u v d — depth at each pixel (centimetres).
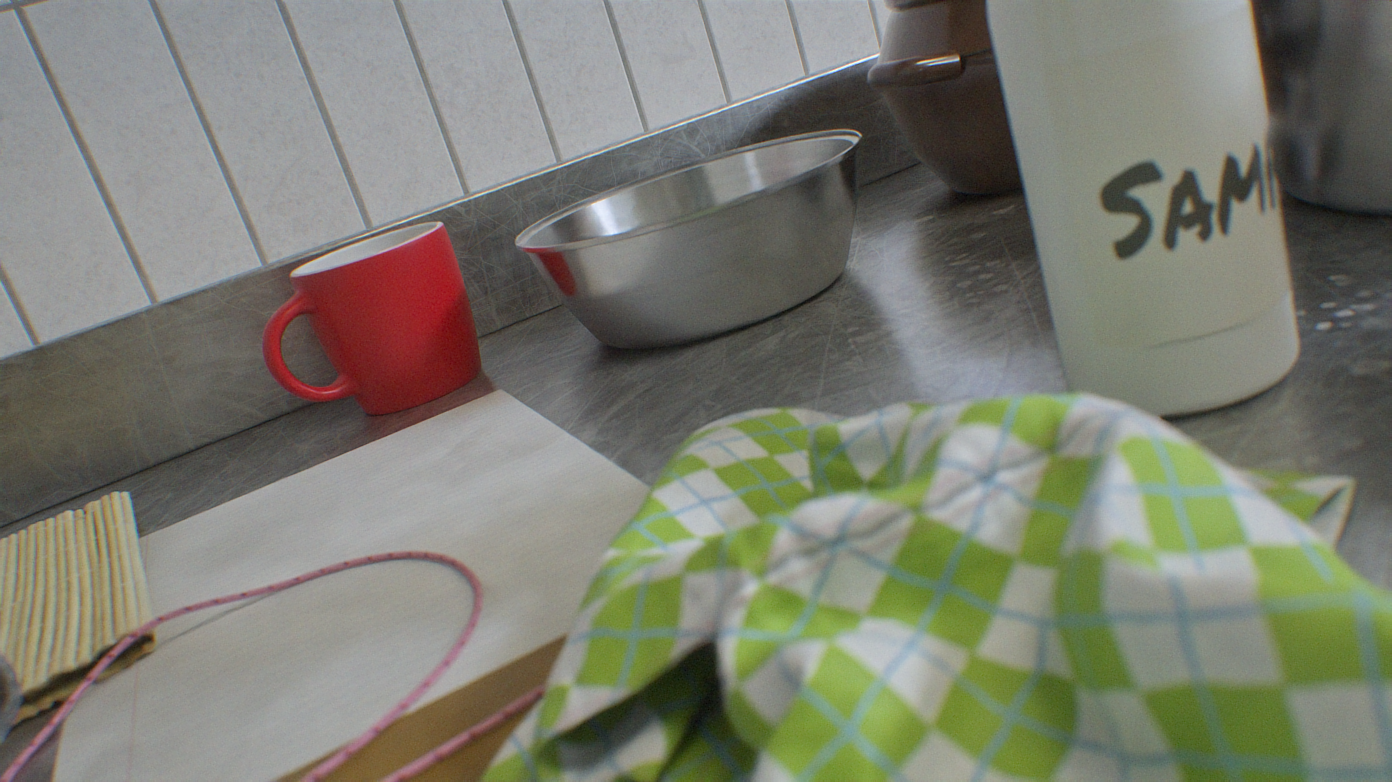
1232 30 32.2
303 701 35.1
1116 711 20.8
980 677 23.3
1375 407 32.7
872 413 36.9
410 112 74.9
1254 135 33.3
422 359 63.7
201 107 69.9
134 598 45.4
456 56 75.5
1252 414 34.5
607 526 40.7
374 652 36.8
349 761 31.0
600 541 39.7
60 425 67.5
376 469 55.5
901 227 70.9
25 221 67.0
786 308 60.0
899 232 69.8
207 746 34.2
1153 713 20.0
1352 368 35.4
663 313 58.5
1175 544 22.8
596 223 71.6
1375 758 16.9
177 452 70.3
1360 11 44.0
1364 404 33.0
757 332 58.5
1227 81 32.4
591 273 58.2
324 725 33.3
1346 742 17.2
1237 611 18.4
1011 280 54.1
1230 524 23.5
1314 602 17.8
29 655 43.2
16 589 52.5
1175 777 20.0
